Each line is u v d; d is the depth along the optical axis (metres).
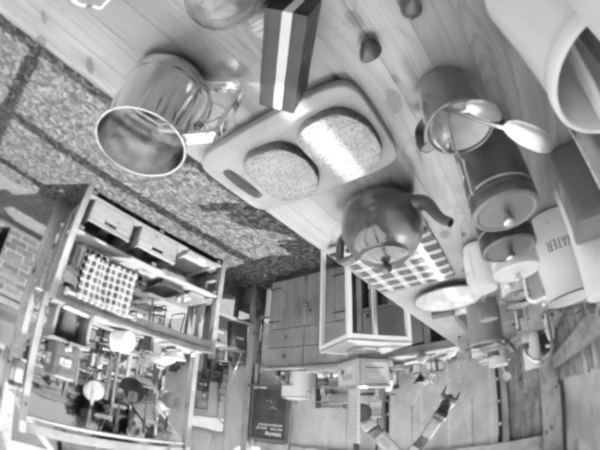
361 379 1.616
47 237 2.019
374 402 2.396
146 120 0.402
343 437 2.517
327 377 2.626
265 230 2.485
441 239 0.699
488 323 0.980
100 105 1.472
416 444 1.473
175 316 4.867
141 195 2.155
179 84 0.327
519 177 0.343
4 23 0.948
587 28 0.192
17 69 1.192
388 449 1.495
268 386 3.047
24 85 1.289
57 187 2.090
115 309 1.902
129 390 2.085
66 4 0.269
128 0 0.282
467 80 0.333
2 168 1.876
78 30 0.303
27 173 1.939
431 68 0.355
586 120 0.214
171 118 0.306
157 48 0.341
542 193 0.537
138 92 0.294
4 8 0.246
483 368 2.137
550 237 0.555
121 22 0.305
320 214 0.635
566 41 0.152
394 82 0.379
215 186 2.054
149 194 2.147
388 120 0.432
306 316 2.777
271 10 0.261
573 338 0.969
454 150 0.365
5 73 1.194
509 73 0.340
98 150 1.767
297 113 0.410
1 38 1.011
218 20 0.250
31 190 2.126
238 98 0.355
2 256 2.547
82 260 1.973
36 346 1.559
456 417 2.070
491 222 0.395
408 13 0.279
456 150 0.363
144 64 0.323
